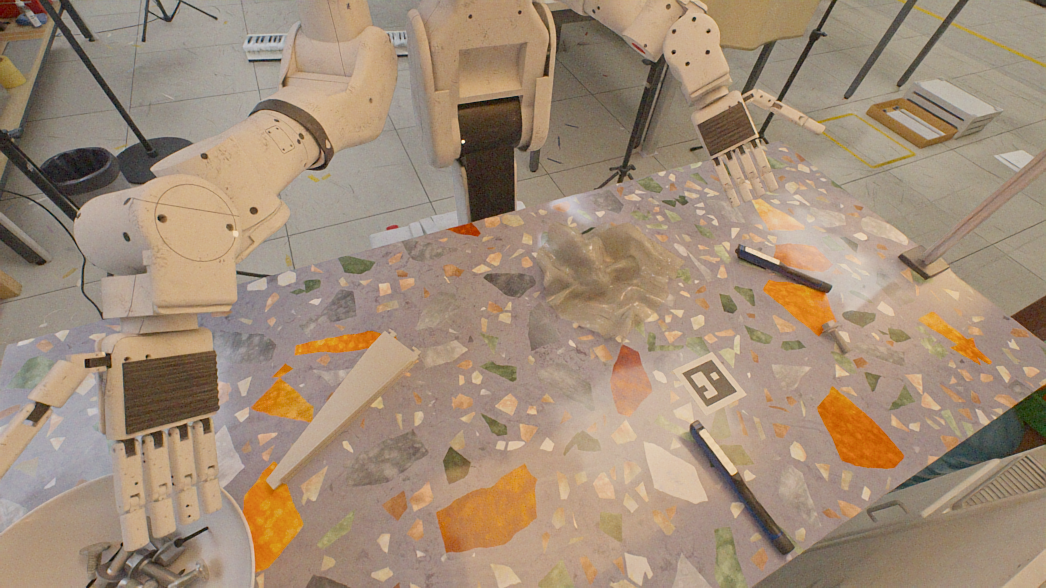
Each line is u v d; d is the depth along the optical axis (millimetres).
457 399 585
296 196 1952
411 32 648
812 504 539
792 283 760
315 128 515
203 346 407
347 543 476
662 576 480
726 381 633
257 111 501
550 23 680
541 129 798
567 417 582
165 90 2367
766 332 692
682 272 755
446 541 485
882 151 2554
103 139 2084
